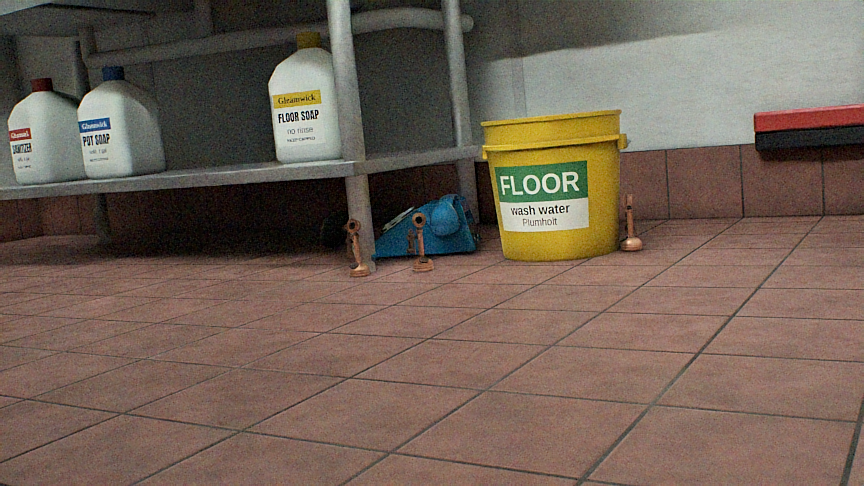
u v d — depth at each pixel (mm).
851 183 1608
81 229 2830
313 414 736
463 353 890
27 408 835
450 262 1504
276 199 2362
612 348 855
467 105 1775
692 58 1733
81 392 876
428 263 1433
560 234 1395
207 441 692
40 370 988
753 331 867
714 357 791
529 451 608
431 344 940
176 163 2558
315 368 886
